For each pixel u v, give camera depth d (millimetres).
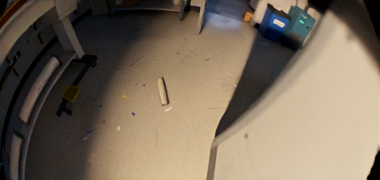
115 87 907
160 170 623
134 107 831
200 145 731
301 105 137
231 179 297
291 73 168
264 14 1612
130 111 811
